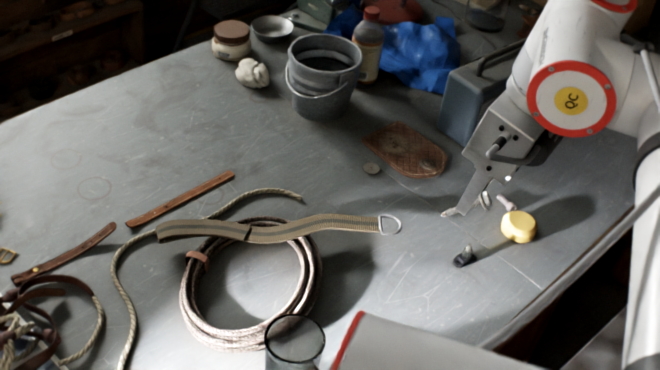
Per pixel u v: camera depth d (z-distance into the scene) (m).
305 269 1.197
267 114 1.556
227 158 1.437
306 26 1.828
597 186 1.489
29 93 2.784
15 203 1.284
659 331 0.402
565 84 0.598
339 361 0.339
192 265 1.187
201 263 1.198
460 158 1.510
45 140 1.424
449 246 1.317
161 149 1.438
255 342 1.084
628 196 1.475
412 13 1.909
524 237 1.320
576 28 0.620
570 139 1.604
